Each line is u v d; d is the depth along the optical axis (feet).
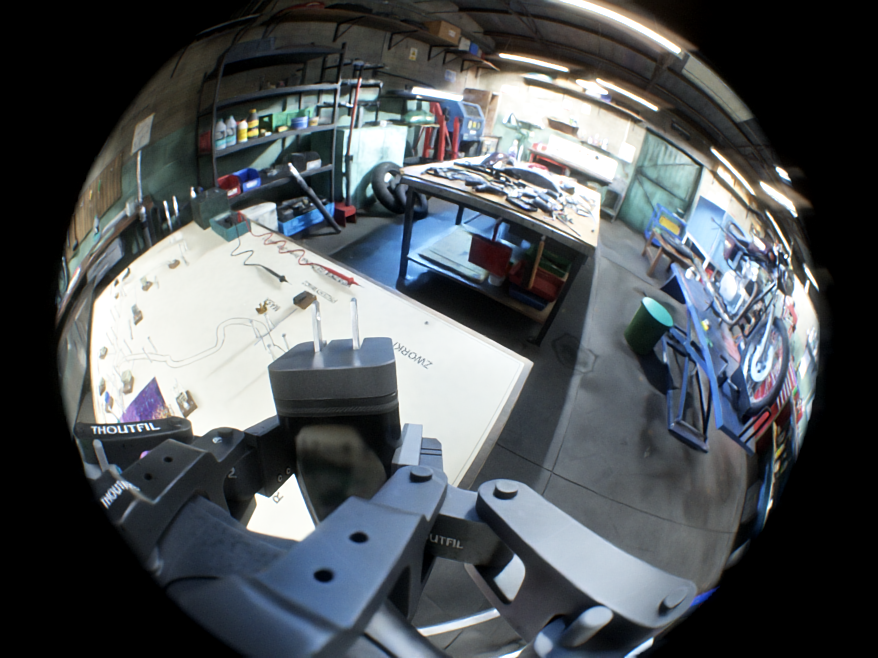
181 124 3.017
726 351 3.912
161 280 1.569
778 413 2.230
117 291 1.333
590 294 7.413
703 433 4.075
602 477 3.576
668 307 8.160
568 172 15.230
